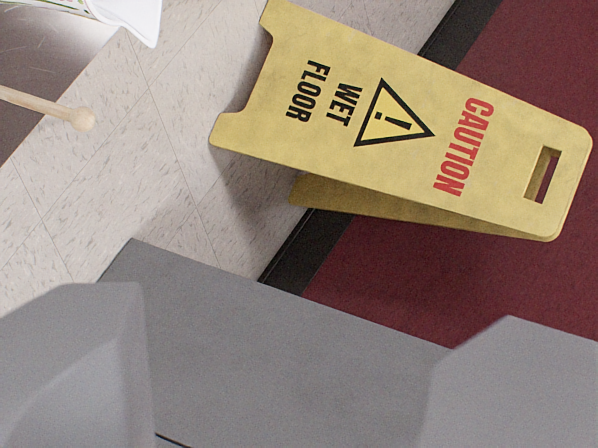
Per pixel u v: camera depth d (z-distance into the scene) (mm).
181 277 2496
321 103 2682
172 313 2449
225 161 2775
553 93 3169
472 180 2611
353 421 2241
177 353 2393
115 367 202
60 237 2415
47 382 187
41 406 185
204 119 2678
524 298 2837
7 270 2321
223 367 2357
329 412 2261
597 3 3322
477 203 2601
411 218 2793
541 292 2838
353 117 2668
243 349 2372
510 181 2600
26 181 2303
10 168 2262
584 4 3328
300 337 2364
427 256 2953
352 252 2999
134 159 2531
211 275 2485
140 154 2541
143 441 226
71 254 2452
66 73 867
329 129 2670
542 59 3241
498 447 174
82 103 2369
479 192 2604
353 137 2660
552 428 180
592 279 2832
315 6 2896
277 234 3013
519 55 3264
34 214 2342
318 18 2718
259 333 2386
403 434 2208
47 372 190
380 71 2679
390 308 2888
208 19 2602
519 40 3294
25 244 2342
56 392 188
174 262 2521
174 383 2356
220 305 2440
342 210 2906
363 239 3015
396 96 2664
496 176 2606
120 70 2429
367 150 2651
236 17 2674
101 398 200
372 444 2208
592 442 177
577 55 3228
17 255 2333
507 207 2591
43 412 186
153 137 2560
